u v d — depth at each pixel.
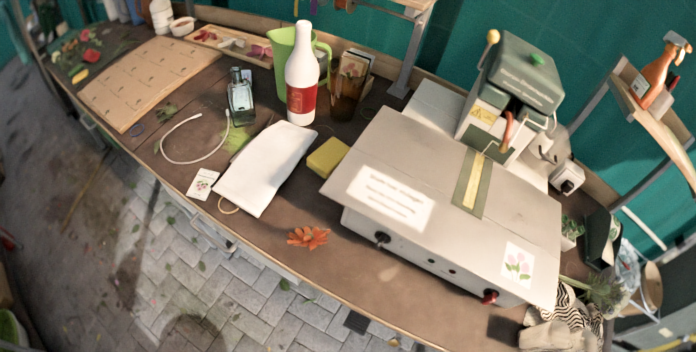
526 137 0.486
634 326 0.852
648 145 0.631
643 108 0.345
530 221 0.495
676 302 0.589
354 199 0.472
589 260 0.578
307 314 1.277
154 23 0.924
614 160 0.778
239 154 0.624
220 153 0.643
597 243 0.572
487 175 0.546
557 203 0.535
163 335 1.080
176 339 1.087
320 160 0.627
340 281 0.513
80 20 2.160
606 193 0.697
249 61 0.869
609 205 0.715
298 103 0.650
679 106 0.432
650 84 0.303
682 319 0.538
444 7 0.815
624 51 0.512
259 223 0.558
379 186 0.493
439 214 0.477
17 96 1.896
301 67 0.569
